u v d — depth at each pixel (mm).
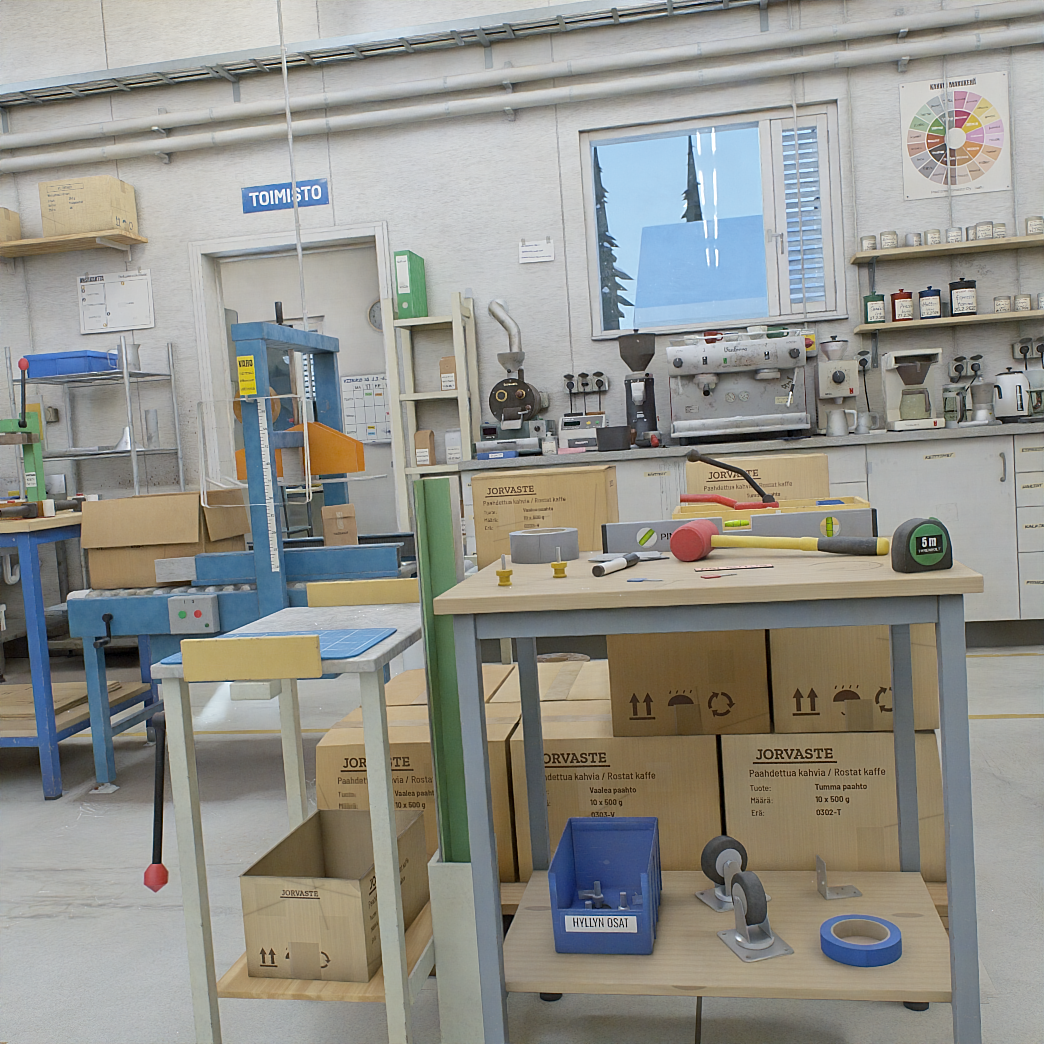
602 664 2747
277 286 8919
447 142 5363
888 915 1679
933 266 5012
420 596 1685
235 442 5910
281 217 5545
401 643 1637
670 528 1833
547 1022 1894
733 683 2038
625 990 1528
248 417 3166
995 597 4500
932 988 1459
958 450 4478
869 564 1514
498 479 3227
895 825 2012
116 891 2611
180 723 1593
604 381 5268
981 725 3470
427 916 1858
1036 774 2979
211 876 2663
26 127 5752
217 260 5774
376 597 2018
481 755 1504
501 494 3228
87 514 3457
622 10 5023
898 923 1651
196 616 3243
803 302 5106
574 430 4980
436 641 1722
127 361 5244
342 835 1954
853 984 1484
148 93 5617
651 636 2055
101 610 3351
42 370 5408
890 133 4997
